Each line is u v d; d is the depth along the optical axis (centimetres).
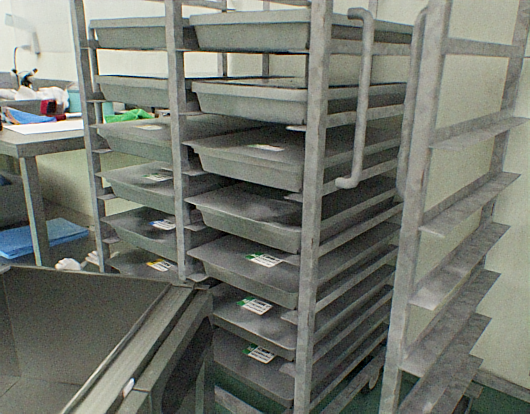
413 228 84.2
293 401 122.1
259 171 108.0
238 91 104.0
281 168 101.9
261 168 107.1
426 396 107.9
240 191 129.7
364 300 144.4
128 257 159.0
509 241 136.9
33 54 278.3
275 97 98.1
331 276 119.4
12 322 137.2
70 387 139.7
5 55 300.3
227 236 138.6
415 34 83.2
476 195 105.5
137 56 219.9
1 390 135.3
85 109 140.7
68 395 136.4
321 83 88.7
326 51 87.7
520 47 114.6
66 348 137.0
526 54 122.6
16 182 276.2
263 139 123.6
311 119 91.9
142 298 126.7
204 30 107.5
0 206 250.7
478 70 130.6
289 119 99.8
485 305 146.1
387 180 145.4
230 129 139.4
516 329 142.0
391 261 163.0
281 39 95.8
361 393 164.2
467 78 132.9
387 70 146.8
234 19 99.7
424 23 82.4
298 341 109.3
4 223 256.1
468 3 128.0
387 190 134.3
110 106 196.8
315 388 132.0
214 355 132.5
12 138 150.7
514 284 139.0
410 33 124.2
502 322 144.1
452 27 132.0
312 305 105.8
